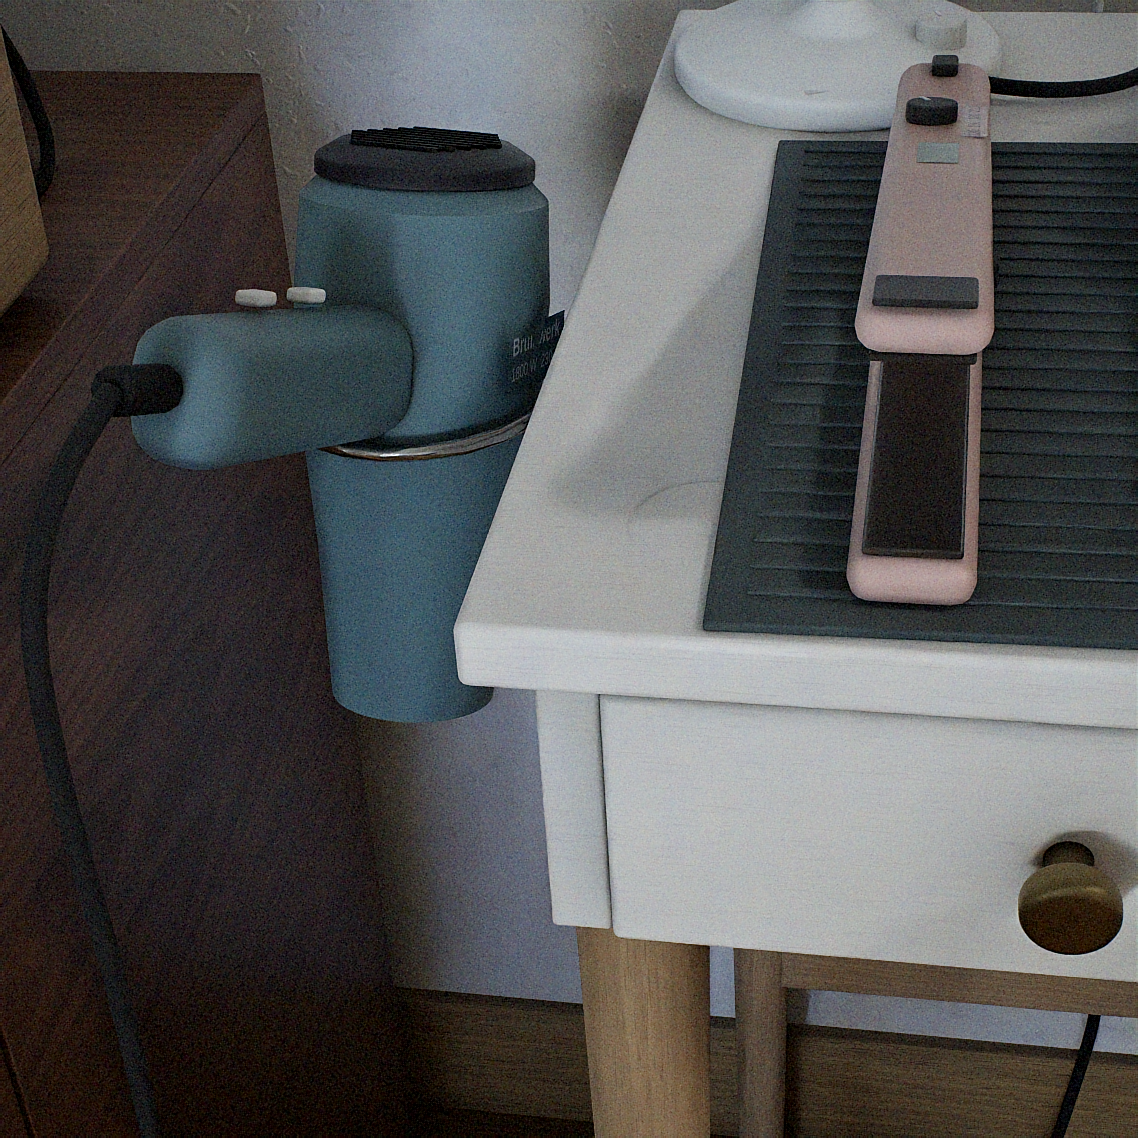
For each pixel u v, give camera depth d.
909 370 0.577
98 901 0.592
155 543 0.834
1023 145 0.739
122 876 0.819
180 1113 0.900
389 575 0.720
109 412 0.546
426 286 0.678
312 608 1.053
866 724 0.523
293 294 0.639
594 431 0.597
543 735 0.566
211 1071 0.937
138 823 0.832
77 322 0.747
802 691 0.514
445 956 1.299
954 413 0.556
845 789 0.537
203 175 0.865
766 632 0.512
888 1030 1.269
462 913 1.275
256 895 0.988
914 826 0.540
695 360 0.629
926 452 0.541
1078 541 0.533
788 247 0.682
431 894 1.270
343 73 0.968
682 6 0.921
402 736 1.199
